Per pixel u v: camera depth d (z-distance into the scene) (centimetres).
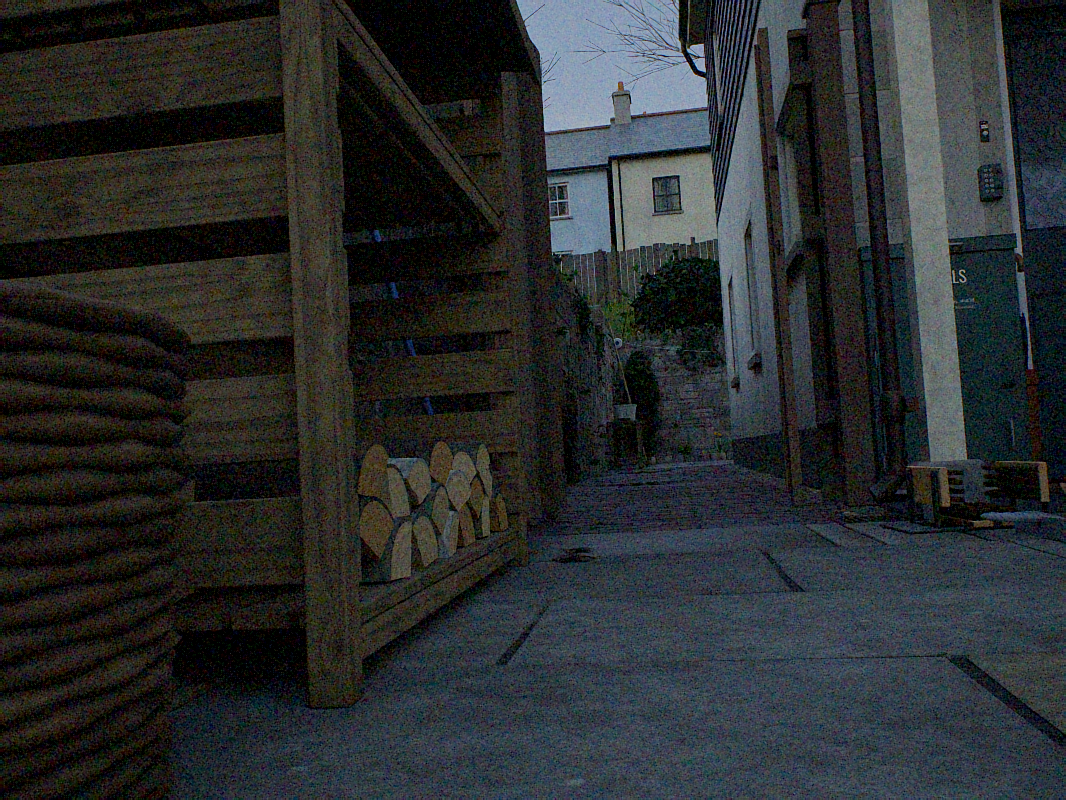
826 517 287.3
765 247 621.1
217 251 171.4
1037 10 392.4
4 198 106.7
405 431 205.9
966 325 327.3
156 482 64.3
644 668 102.3
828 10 337.0
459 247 206.1
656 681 96.4
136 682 62.7
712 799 63.5
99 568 57.4
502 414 202.6
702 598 147.0
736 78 733.1
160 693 67.5
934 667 95.7
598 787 67.0
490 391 203.3
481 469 177.2
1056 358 385.5
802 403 494.6
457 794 67.3
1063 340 385.4
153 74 104.5
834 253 332.3
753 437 812.0
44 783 53.7
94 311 56.5
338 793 69.0
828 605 134.2
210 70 103.4
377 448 120.1
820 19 337.3
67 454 55.1
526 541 204.3
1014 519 201.0
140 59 104.8
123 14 107.5
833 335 334.1
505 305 203.7
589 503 439.5
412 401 306.1
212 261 102.2
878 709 82.0
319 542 94.0
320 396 94.8
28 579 52.3
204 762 78.2
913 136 270.3
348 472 96.5
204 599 114.4
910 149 270.2
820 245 343.0
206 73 103.4
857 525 253.4
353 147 157.6
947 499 222.4
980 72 369.9
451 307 205.7
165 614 68.5
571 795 65.8
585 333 924.5
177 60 104.1
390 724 86.1
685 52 1147.3
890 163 373.6
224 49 103.2
